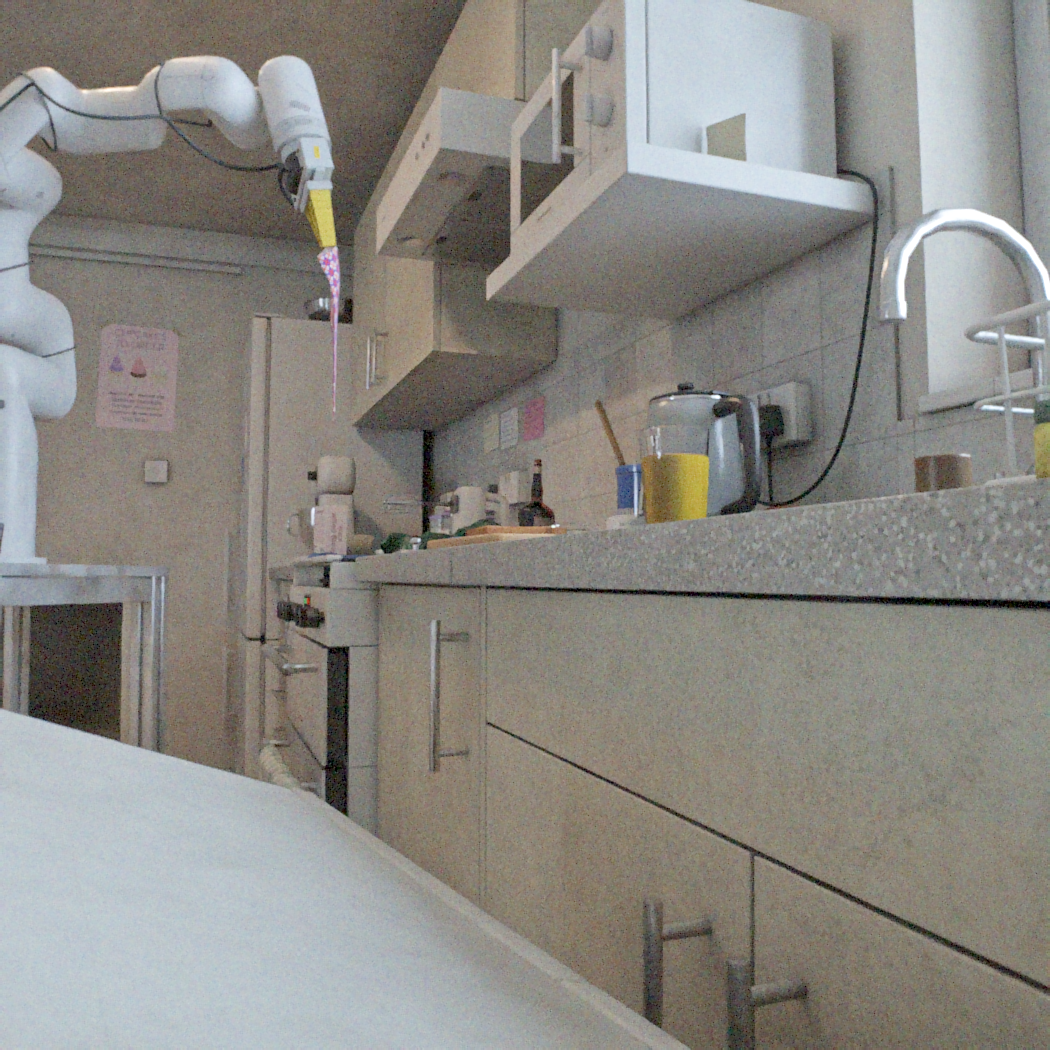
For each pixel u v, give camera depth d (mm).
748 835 524
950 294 1178
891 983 414
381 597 1539
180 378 3810
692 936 554
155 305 3791
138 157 3114
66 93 1250
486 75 1872
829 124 1283
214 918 295
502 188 1805
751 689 525
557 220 1319
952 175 1191
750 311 1524
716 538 493
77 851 320
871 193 1232
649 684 642
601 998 348
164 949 250
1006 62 1238
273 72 1241
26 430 1310
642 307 1672
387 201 2089
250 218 3666
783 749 496
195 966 245
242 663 3427
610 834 695
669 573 540
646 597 649
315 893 378
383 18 2338
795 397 1360
